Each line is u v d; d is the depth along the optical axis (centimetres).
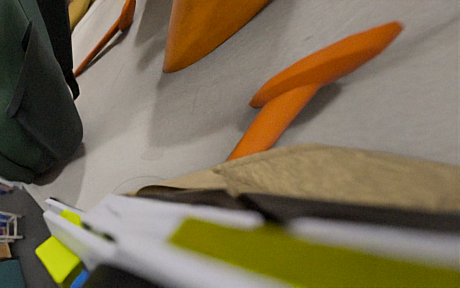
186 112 13.4
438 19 8.2
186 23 12.4
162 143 14.3
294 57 10.2
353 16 9.4
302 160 8.1
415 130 7.6
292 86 8.8
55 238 7.9
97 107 23.8
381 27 7.7
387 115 8.0
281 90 9.0
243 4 11.4
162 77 16.1
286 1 11.3
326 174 7.6
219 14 11.7
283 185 8.2
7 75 15.7
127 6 20.6
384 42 7.7
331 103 8.9
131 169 16.2
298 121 9.3
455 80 7.6
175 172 12.8
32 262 142.9
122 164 17.3
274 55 10.8
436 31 8.1
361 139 8.2
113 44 24.2
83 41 33.0
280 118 8.8
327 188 7.5
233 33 12.6
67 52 20.3
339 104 8.8
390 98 8.1
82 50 32.5
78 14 104.9
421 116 7.7
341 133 8.5
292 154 8.3
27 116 16.1
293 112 8.7
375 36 7.7
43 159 26.6
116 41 23.8
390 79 8.3
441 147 7.3
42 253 7.2
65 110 15.7
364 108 8.4
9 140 20.0
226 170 9.7
